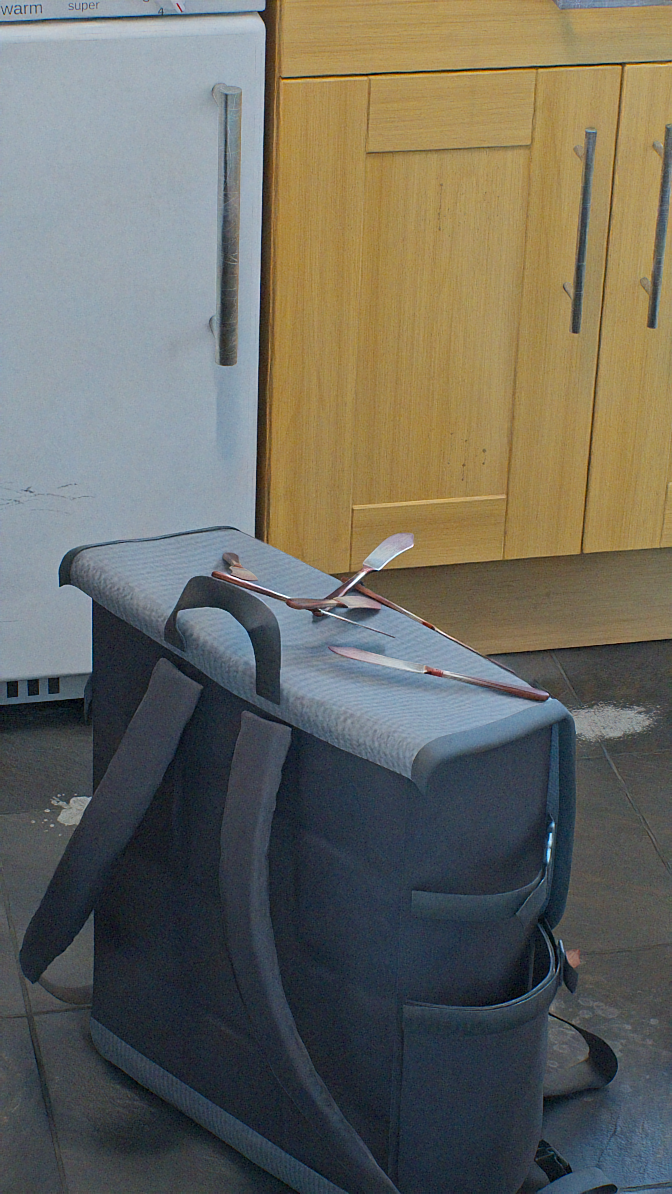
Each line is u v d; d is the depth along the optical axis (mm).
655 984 2767
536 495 3126
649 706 3198
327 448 3042
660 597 3289
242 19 2745
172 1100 2567
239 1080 2469
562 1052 2674
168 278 2851
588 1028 2705
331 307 2961
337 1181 2425
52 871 2892
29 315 2838
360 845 2247
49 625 3017
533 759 2292
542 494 3127
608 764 3094
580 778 3069
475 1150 2356
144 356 2887
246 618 2226
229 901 2266
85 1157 2527
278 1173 2488
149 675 2363
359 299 2965
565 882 2376
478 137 2903
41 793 3011
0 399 2876
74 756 3073
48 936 2467
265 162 2930
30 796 3005
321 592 2411
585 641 3296
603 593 3269
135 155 2779
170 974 2486
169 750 2307
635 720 3172
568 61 2883
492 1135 2351
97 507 2960
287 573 2430
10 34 2696
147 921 2485
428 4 2821
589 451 3124
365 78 2846
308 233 2914
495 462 3100
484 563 3215
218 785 2347
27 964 2562
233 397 2931
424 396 3041
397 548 2475
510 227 2965
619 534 3174
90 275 2831
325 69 2831
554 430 3091
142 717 2318
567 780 2329
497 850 2295
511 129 2906
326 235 2920
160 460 2949
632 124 2932
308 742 2247
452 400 3051
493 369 3043
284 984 2379
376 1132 2366
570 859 2366
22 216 2785
